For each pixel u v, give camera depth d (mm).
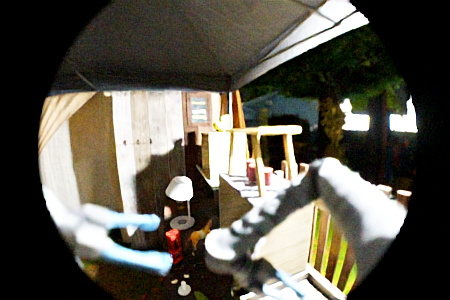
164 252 926
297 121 10072
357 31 2258
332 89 3848
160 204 1831
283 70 3611
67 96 1525
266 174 763
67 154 2094
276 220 396
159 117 1739
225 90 2052
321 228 1001
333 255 906
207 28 1286
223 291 671
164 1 1104
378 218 191
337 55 2738
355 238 208
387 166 3112
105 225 272
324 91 3964
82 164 2174
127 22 1155
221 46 1467
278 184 796
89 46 1228
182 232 1134
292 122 9570
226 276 757
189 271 788
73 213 252
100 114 2200
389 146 3056
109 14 1038
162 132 1765
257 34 1158
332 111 3215
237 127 2114
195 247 945
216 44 1467
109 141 1730
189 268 809
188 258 882
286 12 877
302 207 411
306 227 680
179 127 1818
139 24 1202
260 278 367
